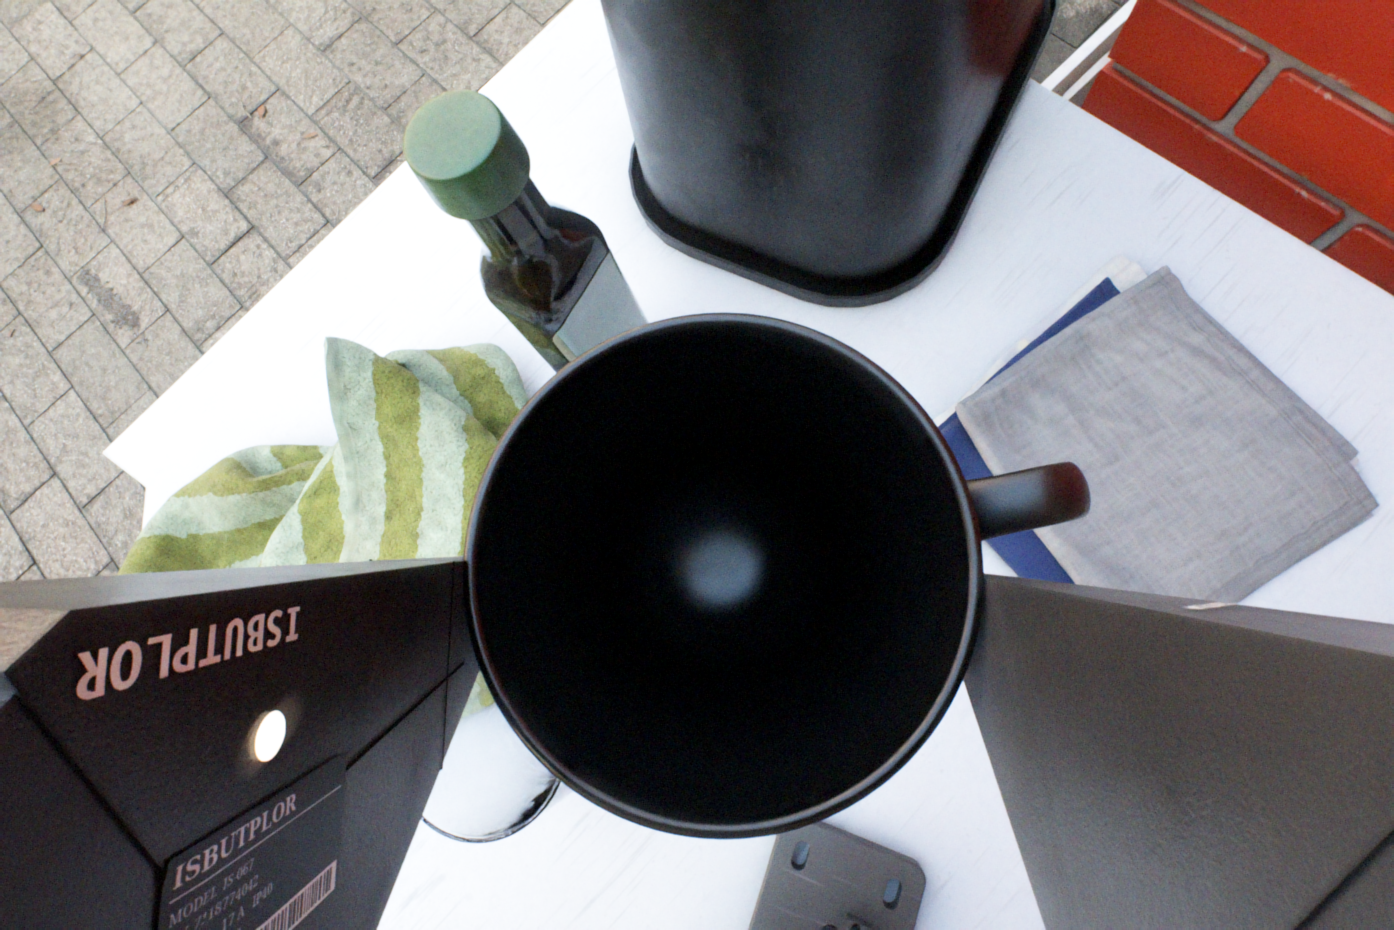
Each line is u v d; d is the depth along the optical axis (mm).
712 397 161
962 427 392
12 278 1546
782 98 304
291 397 479
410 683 97
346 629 80
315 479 421
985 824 359
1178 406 381
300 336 489
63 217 1567
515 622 130
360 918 86
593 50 511
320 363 482
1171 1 459
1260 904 55
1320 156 457
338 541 410
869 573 167
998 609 109
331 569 88
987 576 119
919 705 116
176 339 1444
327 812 77
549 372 455
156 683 53
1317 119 442
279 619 68
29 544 1379
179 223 1515
